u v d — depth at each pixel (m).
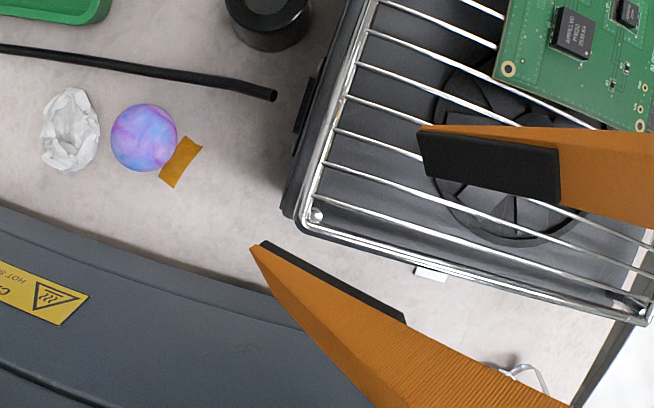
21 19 0.204
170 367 0.146
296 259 0.064
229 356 0.168
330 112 0.145
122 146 0.194
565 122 0.183
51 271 0.174
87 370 0.126
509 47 0.141
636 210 0.060
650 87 0.148
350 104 0.177
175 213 0.239
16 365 0.112
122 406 0.118
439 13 0.171
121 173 0.231
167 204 0.237
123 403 0.119
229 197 0.239
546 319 0.274
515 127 0.076
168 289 0.203
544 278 0.203
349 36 0.171
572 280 0.205
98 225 0.237
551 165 0.067
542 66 0.144
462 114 0.179
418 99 0.179
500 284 0.164
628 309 0.188
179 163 0.233
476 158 0.080
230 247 0.246
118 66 0.210
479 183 0.083
